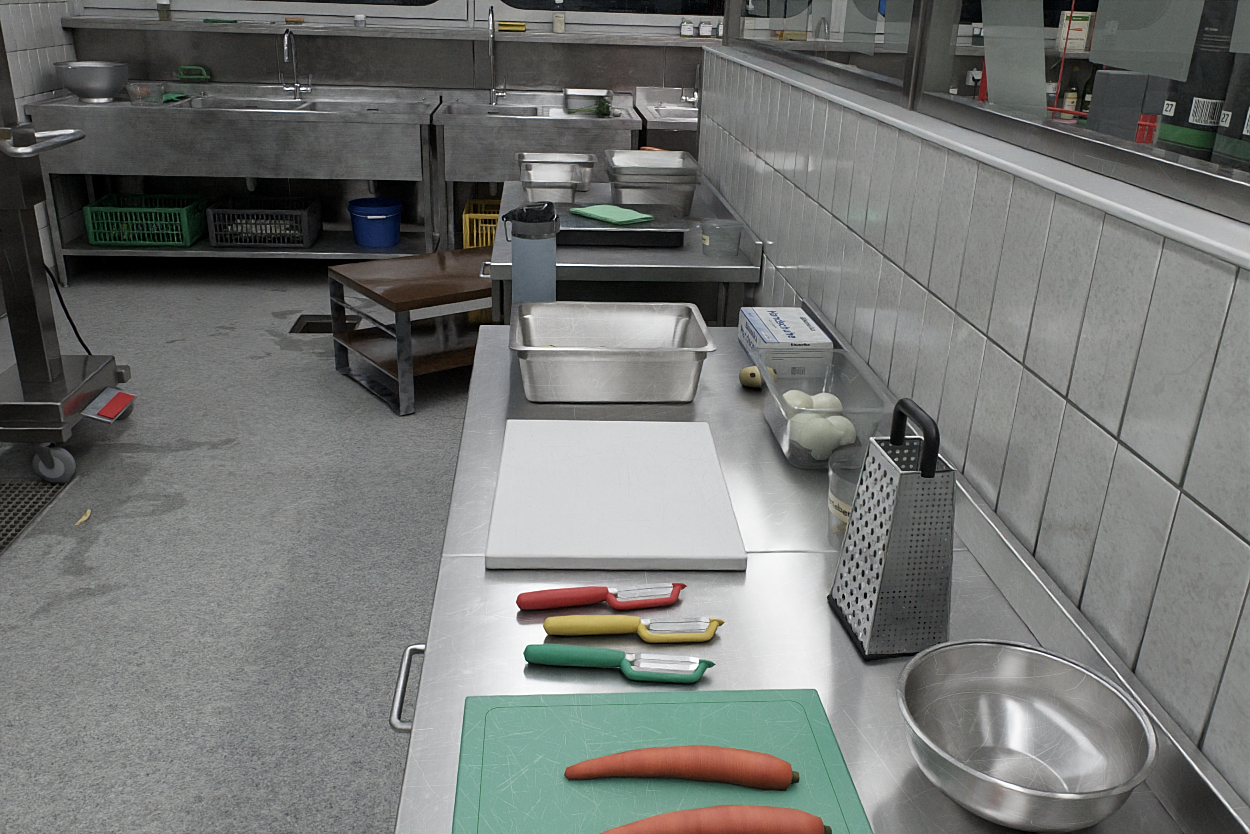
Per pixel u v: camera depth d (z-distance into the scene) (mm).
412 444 3686
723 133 3068
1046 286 1119
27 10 5021
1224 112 1172
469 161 5236
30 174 3208
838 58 5856
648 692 960
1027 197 1163
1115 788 775
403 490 3353
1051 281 1108
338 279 4111
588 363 1631
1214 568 841
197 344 4596
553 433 1505
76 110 4996
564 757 875
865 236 1737
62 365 3492
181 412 3884
